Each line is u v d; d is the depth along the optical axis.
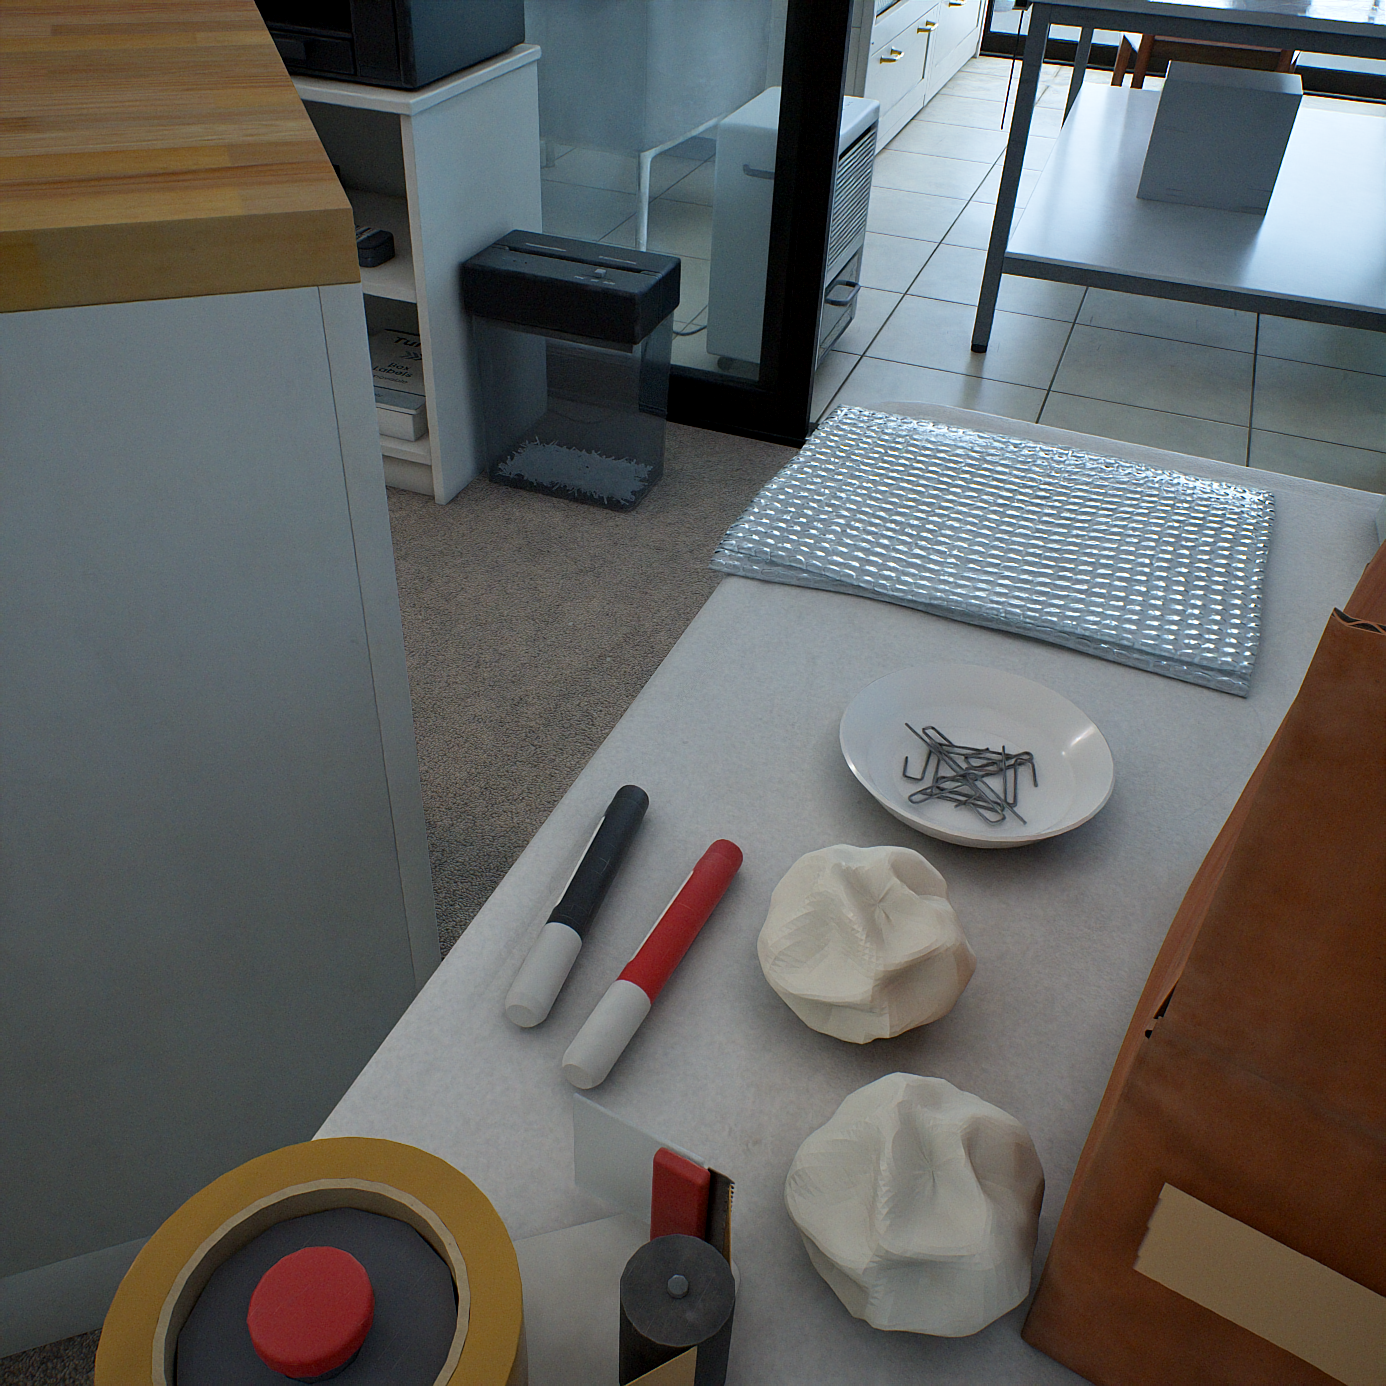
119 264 0.618
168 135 0.723
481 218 2.114
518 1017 0.474
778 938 0.467
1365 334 3.042
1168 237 2.830
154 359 0.650
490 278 2.060
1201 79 2.896
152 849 0.831
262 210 0.630
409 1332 0.351
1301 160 3.366
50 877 0.816
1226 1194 0.314
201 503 0.703
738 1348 0.393
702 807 0.582
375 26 1.821
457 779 1.689
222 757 0.807
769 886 0.545
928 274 3.241
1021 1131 0.398
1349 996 0.264
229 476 0.700
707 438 2.485
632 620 1.992
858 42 3.557
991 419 0.908
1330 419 2.664
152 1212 1.047
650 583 2.076
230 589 0.740
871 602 0.719
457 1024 0.483
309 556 0.745
